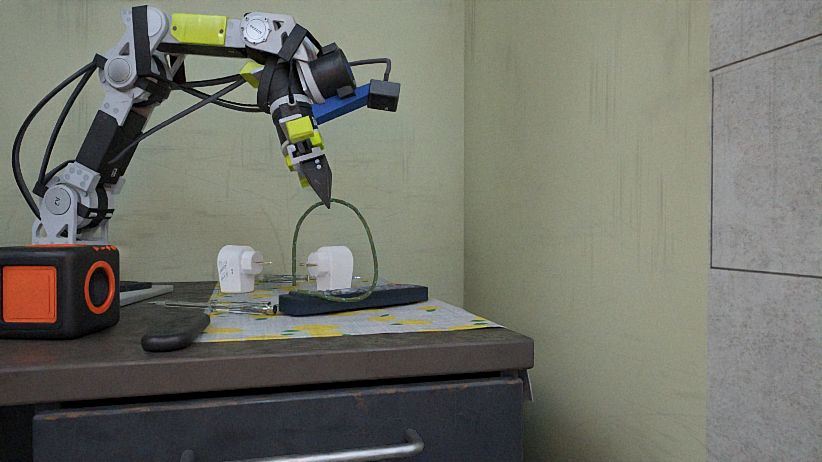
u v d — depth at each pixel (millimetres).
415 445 484
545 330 931
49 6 1058
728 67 578
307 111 769
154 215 1110
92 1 1077
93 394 456
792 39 510
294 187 1180
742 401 562
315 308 674
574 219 848
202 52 821
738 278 566
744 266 559
